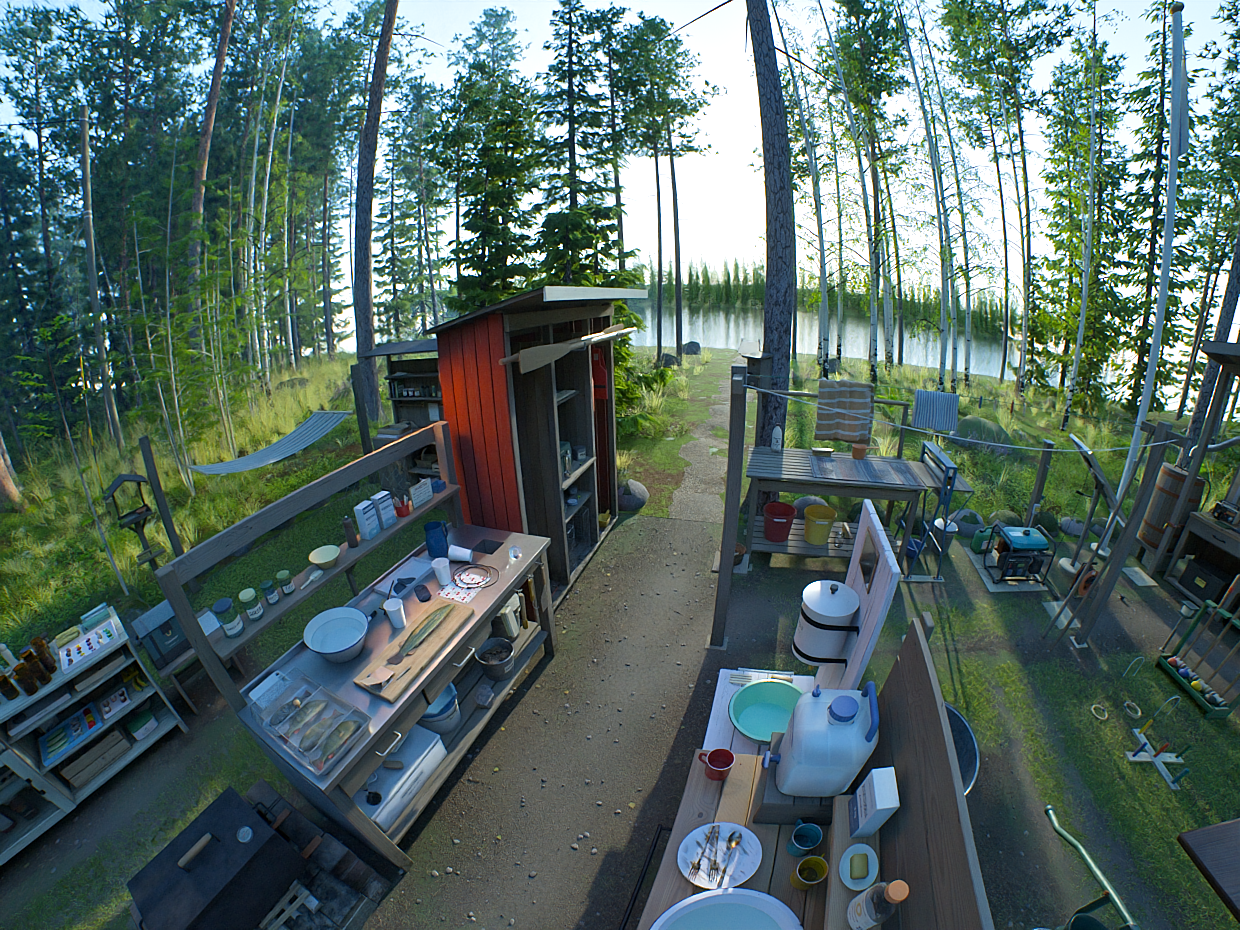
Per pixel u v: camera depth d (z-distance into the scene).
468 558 2.243
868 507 1.234
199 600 2.833
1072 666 1.654
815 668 2.434
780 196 3.322
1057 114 9.440
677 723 2.177
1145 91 5.726
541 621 2.662
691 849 0.852
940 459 2.911
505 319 2.271
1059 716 1.378
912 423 2.104
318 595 3.224
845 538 3.570
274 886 0.690
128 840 0.796
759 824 0.918
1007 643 2.116
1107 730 1.124
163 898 0.433
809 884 0.651
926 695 0.675
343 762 1.033
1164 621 1.551
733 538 2.473
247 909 0.571
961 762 1.081
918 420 2.079
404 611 1.856
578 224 5.344
